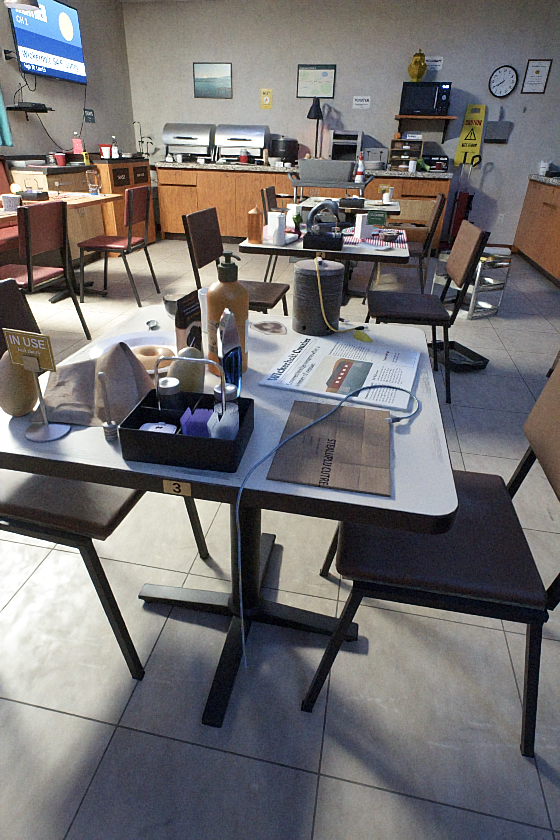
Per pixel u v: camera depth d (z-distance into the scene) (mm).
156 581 1464
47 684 1181
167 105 6261
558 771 1045
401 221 5740
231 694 1171
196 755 1053
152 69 6104
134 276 4692
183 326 827
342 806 979
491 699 1178
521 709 1159
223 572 1501
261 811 969
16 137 4439
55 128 4941
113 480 697
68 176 4559
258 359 1048
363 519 640
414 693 1185
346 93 5819
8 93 4286
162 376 960
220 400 727
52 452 719
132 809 966
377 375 976
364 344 1126
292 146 5857
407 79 5638
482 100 5592
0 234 3930
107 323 3485
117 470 688
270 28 5668
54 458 706
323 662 1041
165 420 746
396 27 5437
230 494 666
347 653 1273
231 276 886
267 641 1298
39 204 2589
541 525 1729
